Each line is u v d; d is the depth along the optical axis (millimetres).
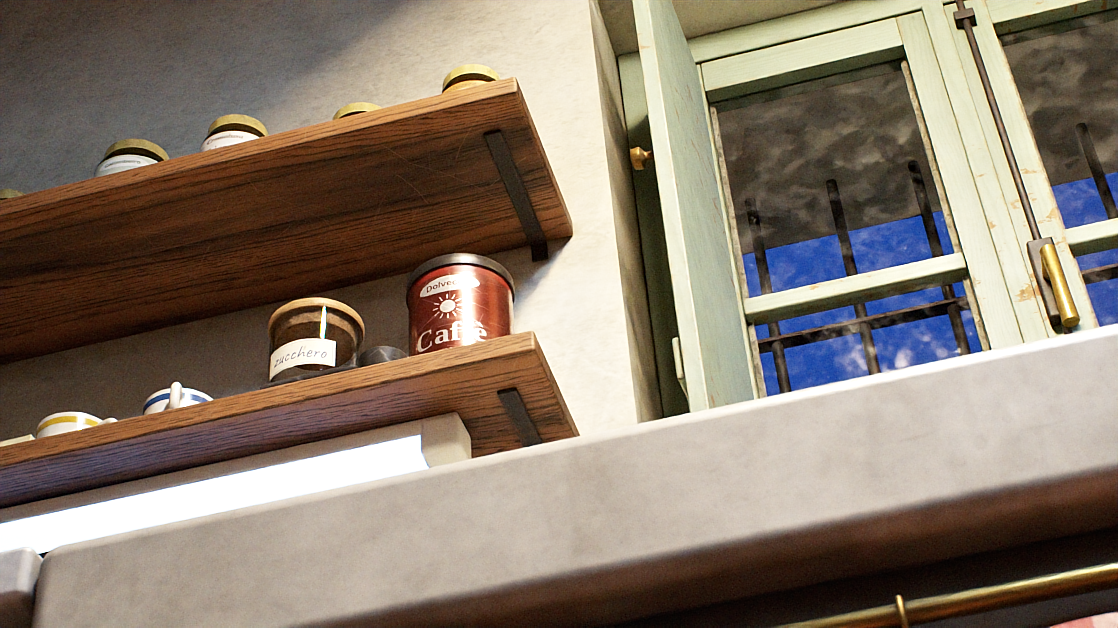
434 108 1580
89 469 1451
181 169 1616
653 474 762
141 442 1428
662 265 1869
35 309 1743
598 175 1761
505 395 1407
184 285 1731
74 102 2054
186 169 1615
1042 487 712
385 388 1396
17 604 814
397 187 1649
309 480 1427
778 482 743
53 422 1508
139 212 1650
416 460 1415
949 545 728
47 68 2109
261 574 781
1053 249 1683
